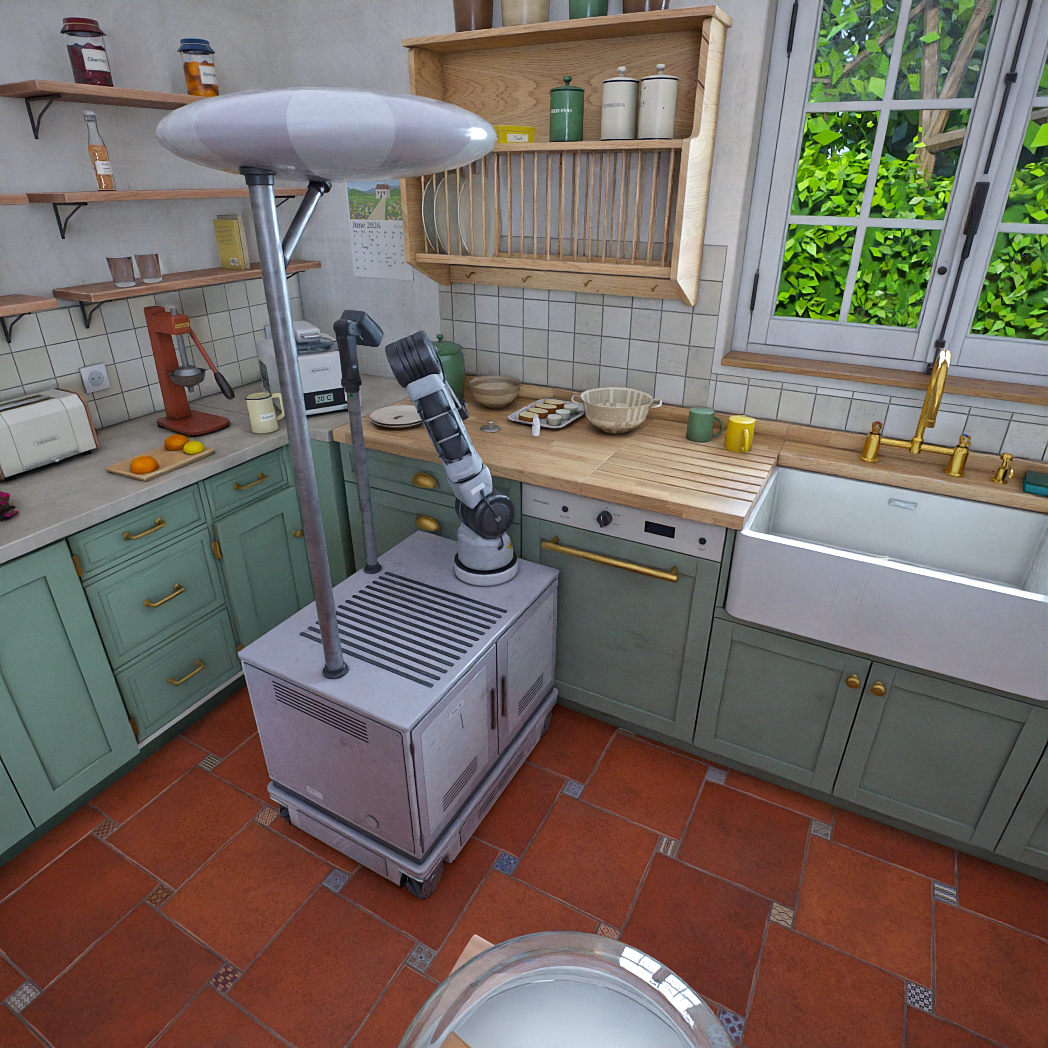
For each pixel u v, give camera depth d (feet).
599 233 7.164
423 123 3.306
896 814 5.892
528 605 5.978
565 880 5.751
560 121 6.292
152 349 7.162
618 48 6.303
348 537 8.010
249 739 7.202
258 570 7.458
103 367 7.220
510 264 6.963
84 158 6.678
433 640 5.455
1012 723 5.107
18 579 5.206
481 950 2.301
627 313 7.336
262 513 7.300
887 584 5.006
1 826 5.484
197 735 7.249
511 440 6.945
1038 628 4.618
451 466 5.685
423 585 6.195
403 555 6.703
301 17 7.798
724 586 5.809
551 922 5.419
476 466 5.722
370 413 7.867
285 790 5.925
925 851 5.980
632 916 5.464
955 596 4.802
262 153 3.261
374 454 7.196
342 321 5.372
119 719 6.272
